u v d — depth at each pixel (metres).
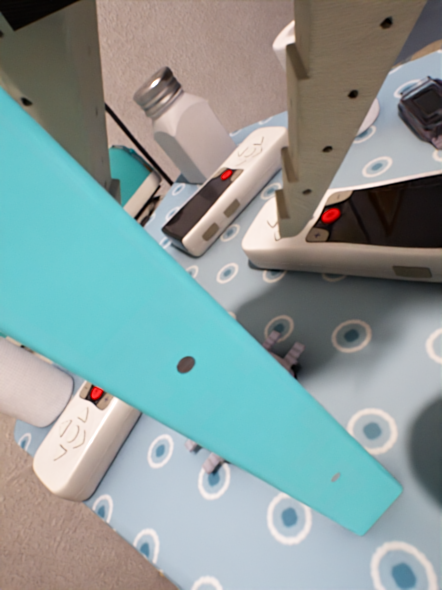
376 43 0.055
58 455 0.211
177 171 0.742
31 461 0.569
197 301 0.057
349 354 0.164
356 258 0.172
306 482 0.092
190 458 0.182
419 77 0.257
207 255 0.284
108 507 0.194
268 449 0.079
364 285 0.181
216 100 0.808
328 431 0.088
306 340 0.182
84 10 0.059
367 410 0.145
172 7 0.718
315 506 0.099
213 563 0.146
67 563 0.615
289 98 0.072
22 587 0.567
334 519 0.107
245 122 0.876
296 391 0.076
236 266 0.253
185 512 0.166
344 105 0.063
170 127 0.320
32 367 0.261
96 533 0.649
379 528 0.121
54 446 0.219
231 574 0.139
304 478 0.091
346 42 0.055
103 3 0.621
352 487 0.104
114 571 0.677
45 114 0.063
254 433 0.075
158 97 0.309
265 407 0.074
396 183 0.179
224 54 0.820
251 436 0.075
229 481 0.162
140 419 0.220
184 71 0.744
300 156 0.071
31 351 0.434
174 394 0.062
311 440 0.086
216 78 0.806
